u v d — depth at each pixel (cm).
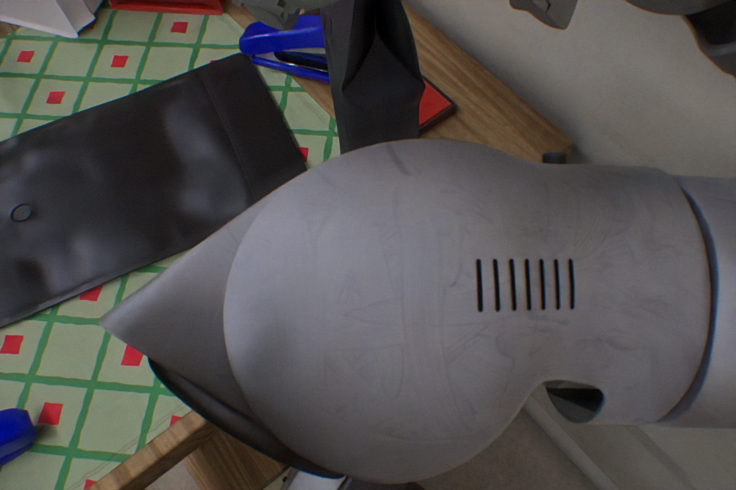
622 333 13.5
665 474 88.9
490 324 12.5
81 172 58.2
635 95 51.0
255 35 60.7
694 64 44.7
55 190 57.3
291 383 12.2
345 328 12.2
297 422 12.3
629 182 14.6
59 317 52.8
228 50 65.7
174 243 54.8
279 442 13.3
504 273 12.7
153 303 13.1
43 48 67.1
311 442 12.4
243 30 67.0
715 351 13.8
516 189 13.2
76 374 50.5
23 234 55.5
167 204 57.0
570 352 13.4
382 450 12.4
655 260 13.6
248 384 12.5
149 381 50.0
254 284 12.4
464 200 12.8
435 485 117.3
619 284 13.4
